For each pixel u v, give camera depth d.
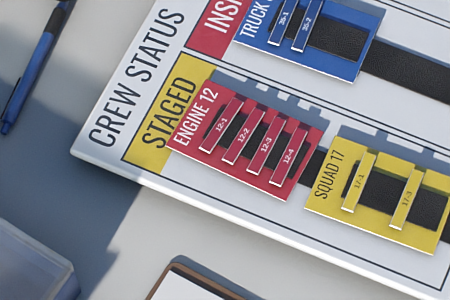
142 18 1.000
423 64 0.952
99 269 0.903
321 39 0.956
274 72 0.952
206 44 0.964
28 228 0.918
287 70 0.953
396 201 0.894
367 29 0.963
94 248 0.911
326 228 0.893
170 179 0.912
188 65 0.956
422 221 0.887
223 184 0.910
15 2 1.009
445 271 0.877
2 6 1.007
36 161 0.943
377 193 0.897
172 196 0.911
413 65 0.952
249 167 0.904
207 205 0.903
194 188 0.909
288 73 0.952
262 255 0.907
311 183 0.907
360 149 0.916
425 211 0.891
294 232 0.892
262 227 0.894
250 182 0.905
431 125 0.930
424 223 0.886
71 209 0.925
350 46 0.953
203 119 0.928
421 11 0.976
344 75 0.944
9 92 0.971
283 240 0.892
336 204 0.896
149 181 0.912
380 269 0.879
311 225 0.895
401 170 0.908
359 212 0.893
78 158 0.944
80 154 0.923
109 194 0.930
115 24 0.998
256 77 0.950
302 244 0.888
